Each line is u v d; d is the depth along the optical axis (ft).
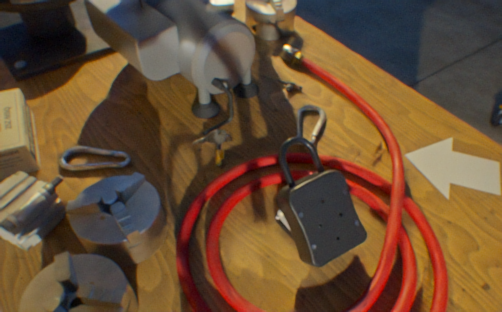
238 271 1.554
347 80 2.362
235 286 1.515
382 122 2.055
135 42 1.752
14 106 1.857
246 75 2.155
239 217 1.714
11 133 1.746
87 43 2.426
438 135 2.092
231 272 1.551
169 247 1.609
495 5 9.132
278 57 2.483
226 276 1.506
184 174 1.854
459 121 2.170
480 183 1.888
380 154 1.987
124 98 2.178
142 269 1.543
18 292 1.465
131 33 1.771
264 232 1.672
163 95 2.207
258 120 2.109
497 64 7.619
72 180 1.805
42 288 1.289
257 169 1.892
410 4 8.997
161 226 1.558
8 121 1.793
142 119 2.078
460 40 8.113
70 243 1.602
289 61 2.438
